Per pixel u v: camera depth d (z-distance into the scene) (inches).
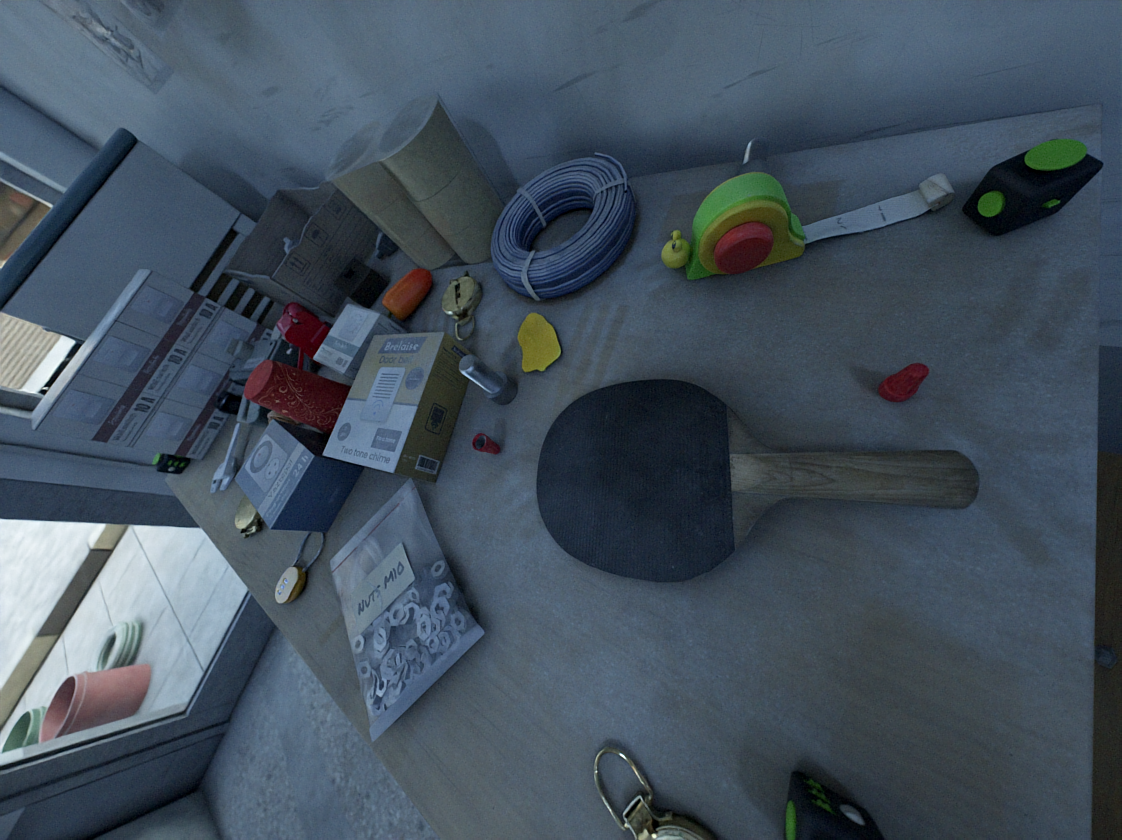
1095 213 7.86
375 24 13.77
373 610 11.48
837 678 7.00
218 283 27.81
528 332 14.15
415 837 37.02
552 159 16.55
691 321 11.30
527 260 13.29
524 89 14.02
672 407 9.96
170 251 24.97
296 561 15.24
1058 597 6.18
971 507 7.05
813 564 7.79
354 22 13.99
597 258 12.72
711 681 7.83
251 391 13.97
